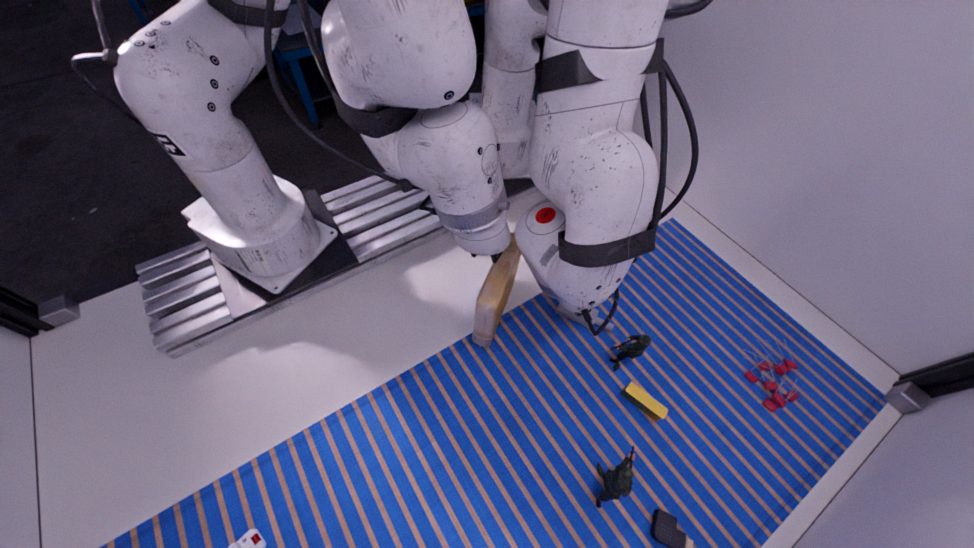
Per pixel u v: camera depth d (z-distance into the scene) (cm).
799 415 50.2
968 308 45.3
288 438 45.7
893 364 54.4
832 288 56.6
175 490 42.4
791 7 46.5
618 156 27.2
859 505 41.0
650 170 27.8
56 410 46.3
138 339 51.6
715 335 56.1
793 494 45.1
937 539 31.1
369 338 53.3
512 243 48.6
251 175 41.9
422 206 45.6
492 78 53.6
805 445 48.2
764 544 42.3
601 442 47.2
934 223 44.5
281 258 49.6
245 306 50.0
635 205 28.6
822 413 50.5
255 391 48.6
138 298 54.9
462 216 36.8
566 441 47.1
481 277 59.8
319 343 52.6
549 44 26.7
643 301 58.7
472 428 47.4
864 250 51.3
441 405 48.7
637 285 60.2
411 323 54.9
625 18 23.3
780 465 46.8
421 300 57.0
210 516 41.2
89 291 55.5
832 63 45.7
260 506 41.9
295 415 47.3
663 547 41.6
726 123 58.8
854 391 52.4
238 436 45.7
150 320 53.2
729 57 54.5
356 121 32.6
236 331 52.9
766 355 53.8
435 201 37.0
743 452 47.4
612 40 24.1
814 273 57.8
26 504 39.9
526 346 53.7
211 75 34.4
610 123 28.1
